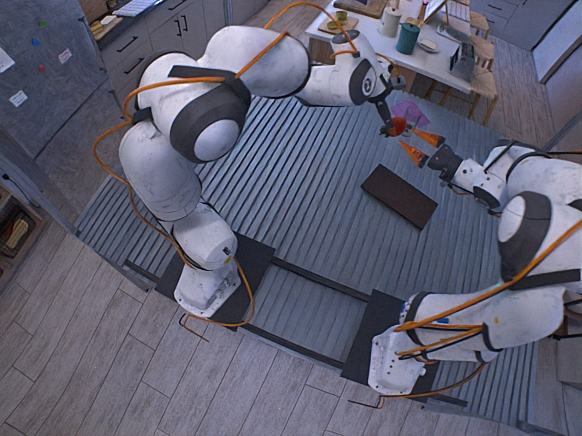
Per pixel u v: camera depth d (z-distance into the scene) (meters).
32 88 1.205
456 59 1.543
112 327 1.671
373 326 0.940
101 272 1.828
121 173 1.203
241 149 1.279
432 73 1.476
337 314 0.981
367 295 0.992
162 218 0.575
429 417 1.493
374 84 0.683
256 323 0.960
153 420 1.436
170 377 1.568
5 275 1.654
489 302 0.425
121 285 1.800
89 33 1.327
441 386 0.867
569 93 2.570
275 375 1.614
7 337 1.559
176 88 0.391
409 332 0.599
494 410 0.820
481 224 1.153
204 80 0.378
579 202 0.343
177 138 0.392
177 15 2.076
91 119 1.694
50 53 1.217
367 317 0.953
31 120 1.268
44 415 1.380
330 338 0.945
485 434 1.428
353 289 1.001
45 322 1.629
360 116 1.386
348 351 0.927
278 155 1.261
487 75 1.931
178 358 1.625
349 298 1.007
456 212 1.173
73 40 1.303
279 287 1.017
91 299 1.738
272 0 3.498
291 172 1.225
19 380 1.453
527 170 0.450
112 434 1.368
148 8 1.754
